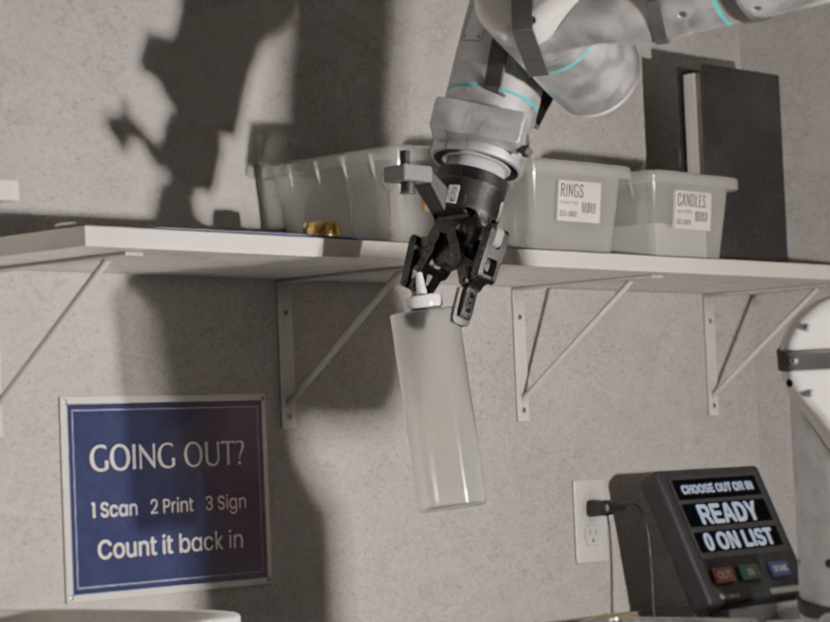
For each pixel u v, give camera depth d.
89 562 2.669
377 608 3.020
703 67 3.389
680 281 3.275
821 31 3.617
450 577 3.127
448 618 3.119
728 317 3.641
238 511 2.845
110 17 2.750
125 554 2.709
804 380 2.228
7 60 2.634
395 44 3.114
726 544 3.316
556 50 2.419
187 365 2.804
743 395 3.658
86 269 2.649
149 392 2.758
